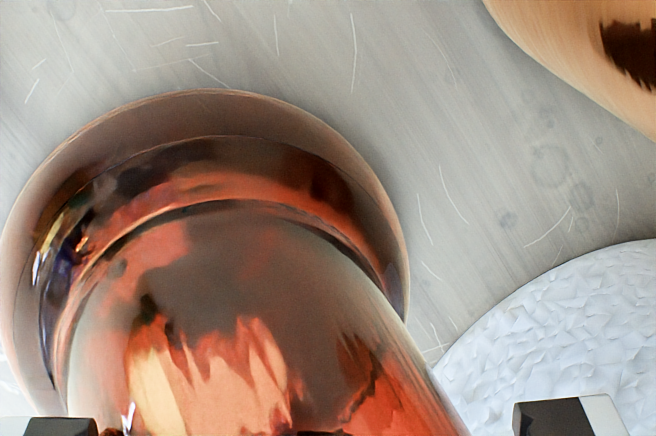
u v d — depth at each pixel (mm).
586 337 234
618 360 223
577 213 257
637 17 146
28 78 207
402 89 231
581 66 176
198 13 212
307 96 226
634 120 169
